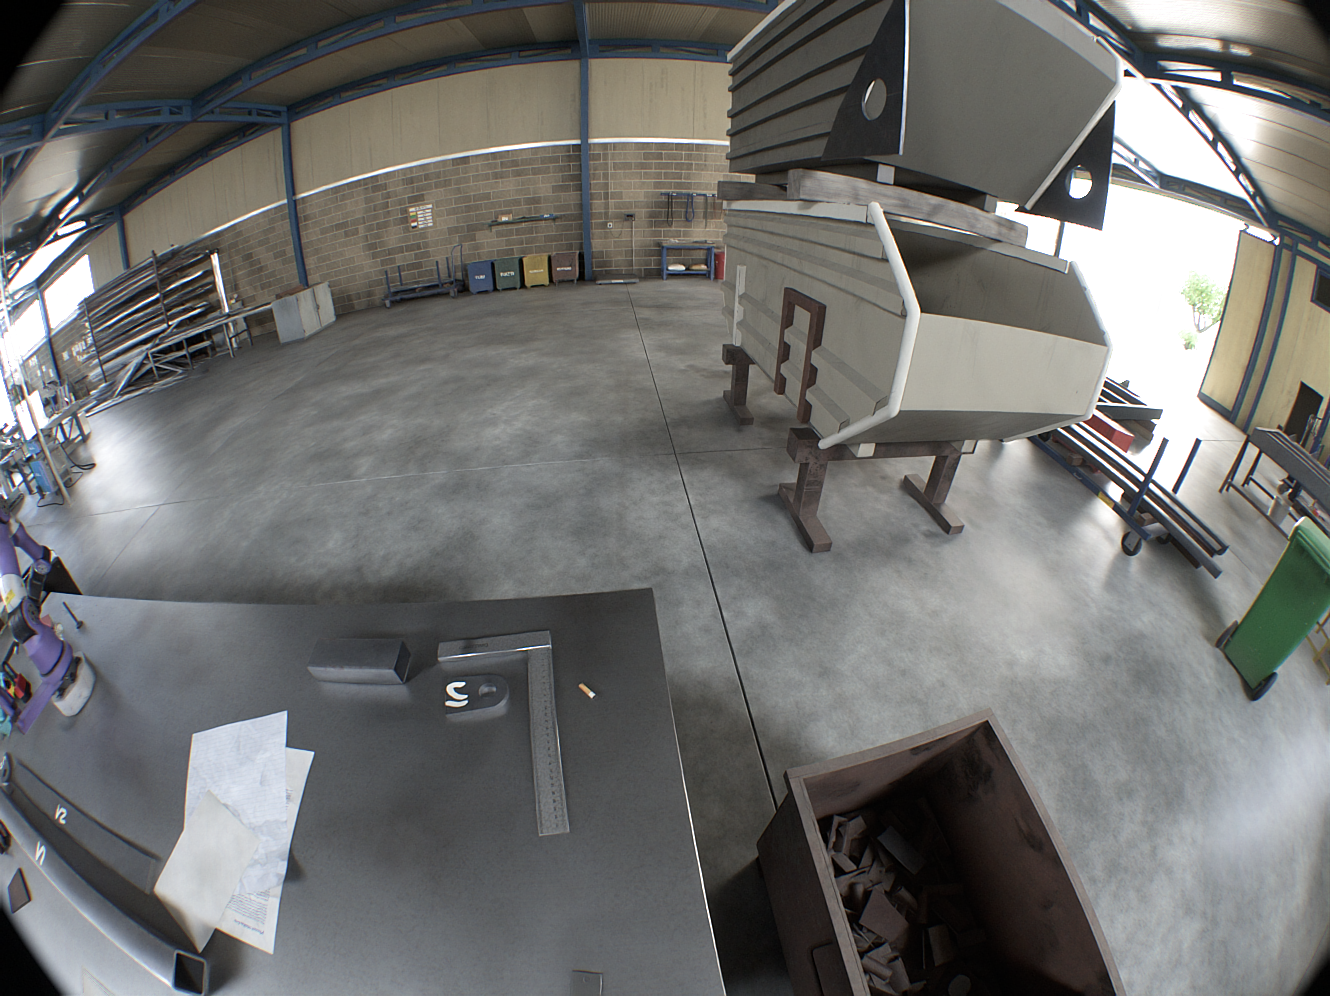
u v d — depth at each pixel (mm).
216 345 6689
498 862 391
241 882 269
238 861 289
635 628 687
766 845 955
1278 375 3778
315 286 6314
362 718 513
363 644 573
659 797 474
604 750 522
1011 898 605
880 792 942
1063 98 944
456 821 423
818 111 1449
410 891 341
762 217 2179
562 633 672
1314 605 750
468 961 290
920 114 1170
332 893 309
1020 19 701
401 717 526
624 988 290
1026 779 672
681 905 369
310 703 513
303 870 319
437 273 7426
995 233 1646
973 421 1514
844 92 1241
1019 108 1052
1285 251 2744
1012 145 1225
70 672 318
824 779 772
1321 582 719
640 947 329
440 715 539
